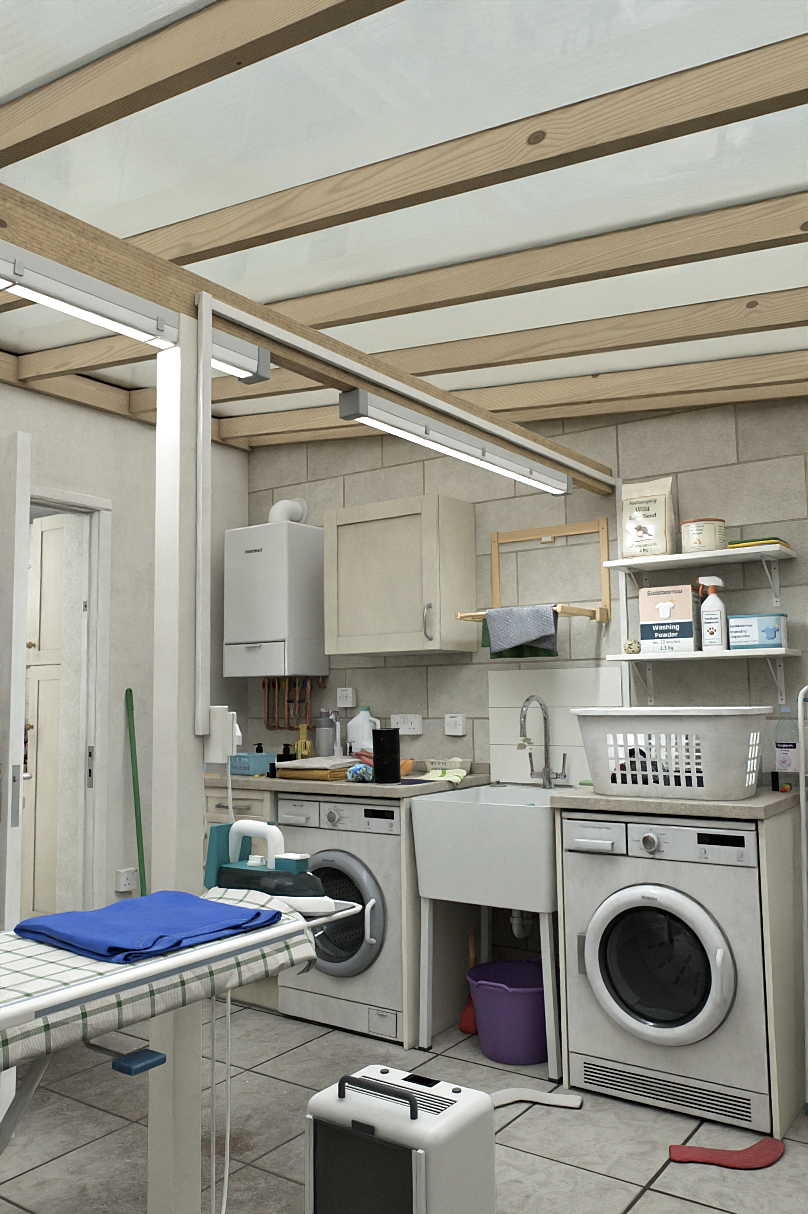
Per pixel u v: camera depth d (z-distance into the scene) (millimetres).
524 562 3831
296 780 3693
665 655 3237
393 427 2471
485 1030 3183
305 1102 2862
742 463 3356
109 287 1736
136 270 1797
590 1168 2445
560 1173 2419
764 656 3073
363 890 3395
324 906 1557
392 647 3808
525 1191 2334
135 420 4213
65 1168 2485
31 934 1360
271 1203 2297
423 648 3722
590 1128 2670
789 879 2833
